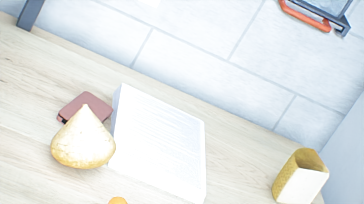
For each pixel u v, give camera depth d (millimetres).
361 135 2167
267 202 1954
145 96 2006
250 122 2253
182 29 2137
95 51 2152
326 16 1699
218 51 2172
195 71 2195
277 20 2141
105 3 2093
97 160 1638
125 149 1772
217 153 2026
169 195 1776
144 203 1707
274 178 2065
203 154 1918
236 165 2024
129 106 1929
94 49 2149
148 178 1768
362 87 2245
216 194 1872
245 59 2187
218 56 2178
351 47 2188
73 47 2101
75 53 2081
